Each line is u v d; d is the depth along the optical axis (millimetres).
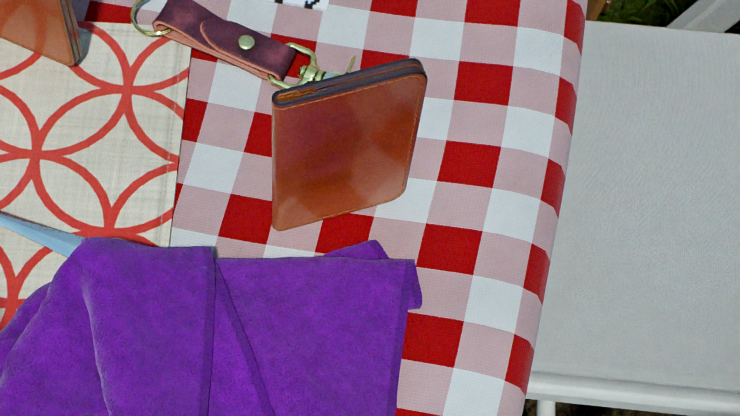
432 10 651
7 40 639
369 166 571
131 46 639
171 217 603
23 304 574
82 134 620
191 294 563
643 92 975
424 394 571
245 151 621
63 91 629
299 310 569
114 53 637
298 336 563
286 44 635
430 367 576
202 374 549
